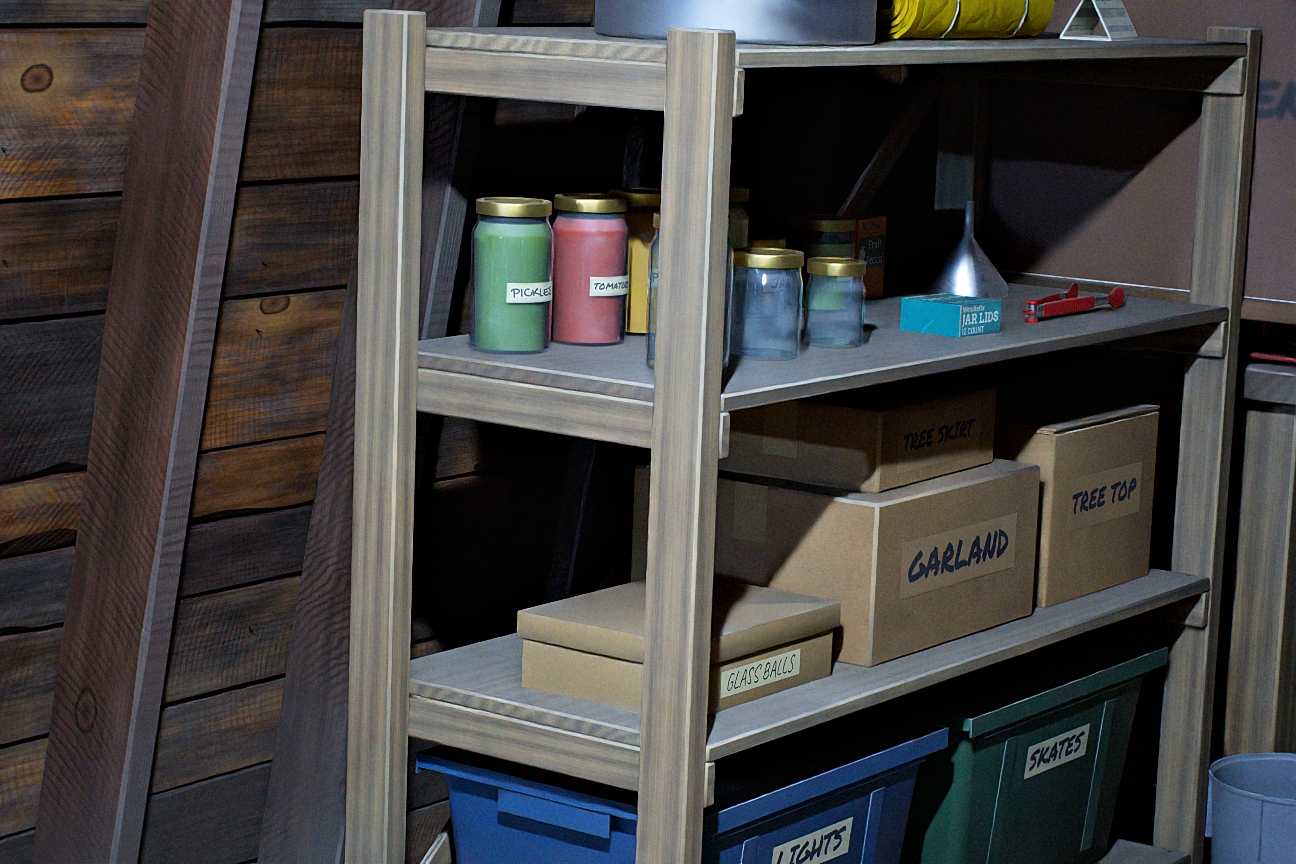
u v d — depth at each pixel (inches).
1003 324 151.01
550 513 161.11
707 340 122.44
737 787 135.39
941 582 145.36
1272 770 163.52
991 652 145.53
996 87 171.93
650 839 126.69
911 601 143.28
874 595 140.45
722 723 130.13
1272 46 161.70
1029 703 152.65
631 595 138.52
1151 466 163.27
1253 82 161.12
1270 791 163.62
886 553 140.82
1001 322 151.79
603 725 129.49
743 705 133.33
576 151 157.41
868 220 158.52
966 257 162.80
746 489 143.92
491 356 132.68
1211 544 164.56
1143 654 164.24
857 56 128.91
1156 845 168.61
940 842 151.74
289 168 140.98
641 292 140.86
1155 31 165.67
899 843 145.71
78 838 138.64
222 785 150.79
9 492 132.70
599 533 171.35
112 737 136.54
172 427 132.09
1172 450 227.47
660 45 123.90
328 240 144.71
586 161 157.09
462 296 154.58
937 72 170.65
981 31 146.95
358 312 133.19
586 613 134.48
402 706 135.47
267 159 139.57
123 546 134.75
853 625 141.16
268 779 153.64
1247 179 162.05
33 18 125.49
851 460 142.74
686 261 122.32
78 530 136.38
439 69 130.85
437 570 159.91
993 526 148.87
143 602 134.38
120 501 134.55
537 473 161.34
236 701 149.79
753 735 129.04
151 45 130.29
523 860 136.79
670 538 124.34
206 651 146.66
